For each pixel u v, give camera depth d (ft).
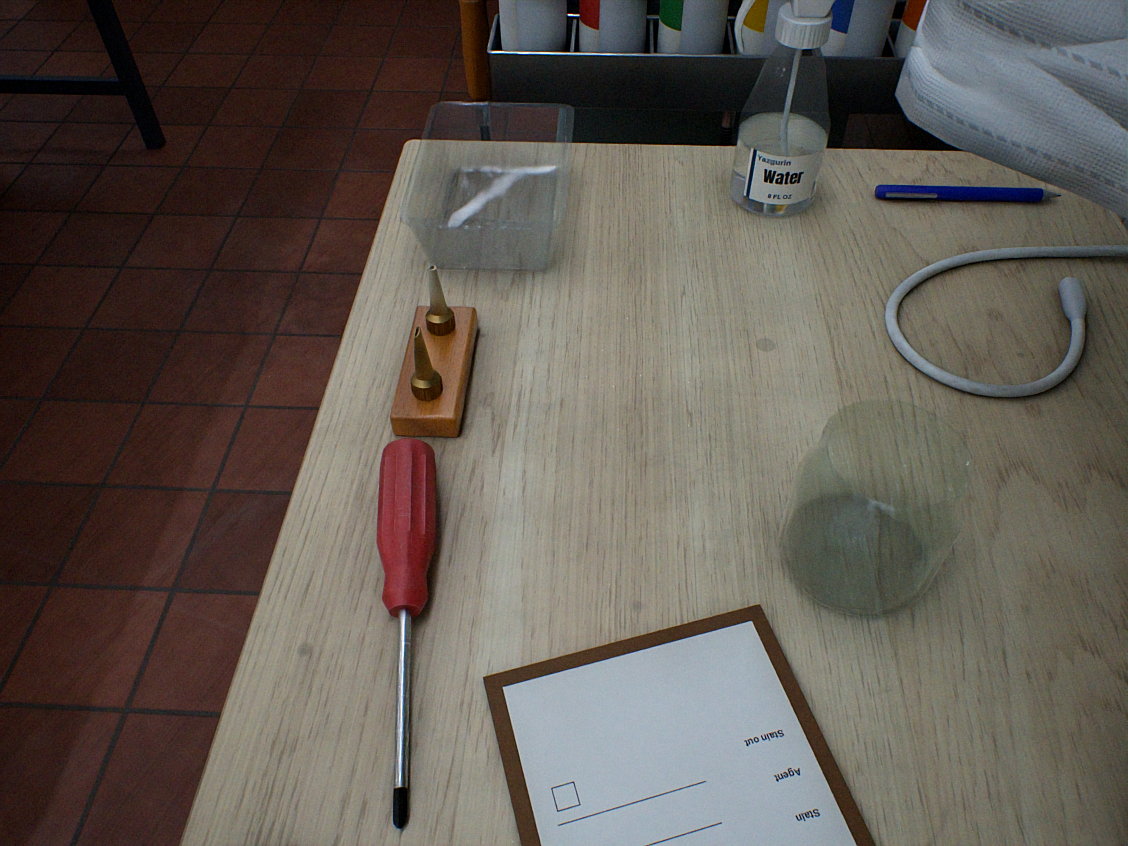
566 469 1.673
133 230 7.078
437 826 1.248
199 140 7.971
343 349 1.895
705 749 1.304
